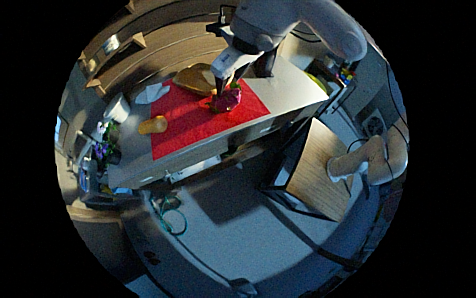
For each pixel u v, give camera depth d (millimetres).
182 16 194
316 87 443
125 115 364
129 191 783
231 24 81
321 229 755
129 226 741
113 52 104
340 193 329
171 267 583
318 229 764
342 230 657
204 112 360
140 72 341
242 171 1073
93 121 311
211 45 407
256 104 372
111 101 309
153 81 435
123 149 312
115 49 101
